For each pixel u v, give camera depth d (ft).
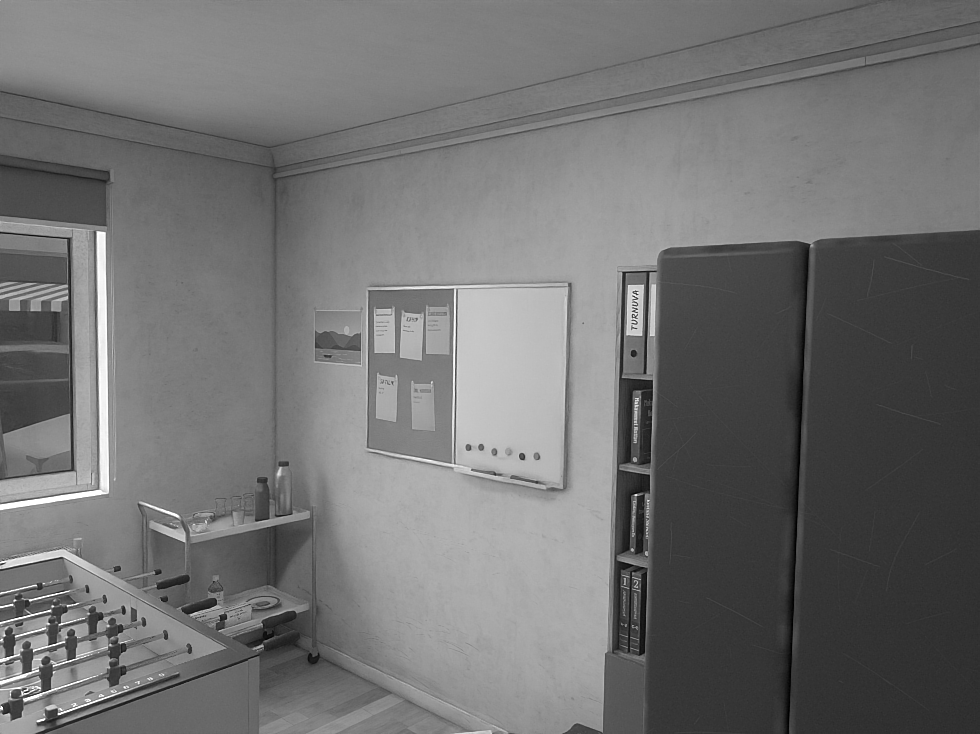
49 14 7.720
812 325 0.882
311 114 11.287
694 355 0.979
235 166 13.346
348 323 12.697
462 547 11.163
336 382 12.971
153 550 12.628
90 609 8.308
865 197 7.438
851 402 0.857
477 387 10.796
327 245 12.998
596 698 9.711
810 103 7.744
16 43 8.573
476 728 11.052
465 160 10.854
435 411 11.365
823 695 0.889
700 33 7.884
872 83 7.364
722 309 0.952
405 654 12.063
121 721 6.096
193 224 12.835
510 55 8.626
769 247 0.913
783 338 0.904
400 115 11.247
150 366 12.423
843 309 0.859
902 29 7.129
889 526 0.836
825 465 0.878
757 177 8.123
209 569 13.392
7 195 10.743
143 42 8.449
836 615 0.876
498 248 10.511
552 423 9.954
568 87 9.479
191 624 7.639
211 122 11.872
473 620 11.070
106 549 12.065
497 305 10.499
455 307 10.994
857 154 7.472
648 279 7.927
